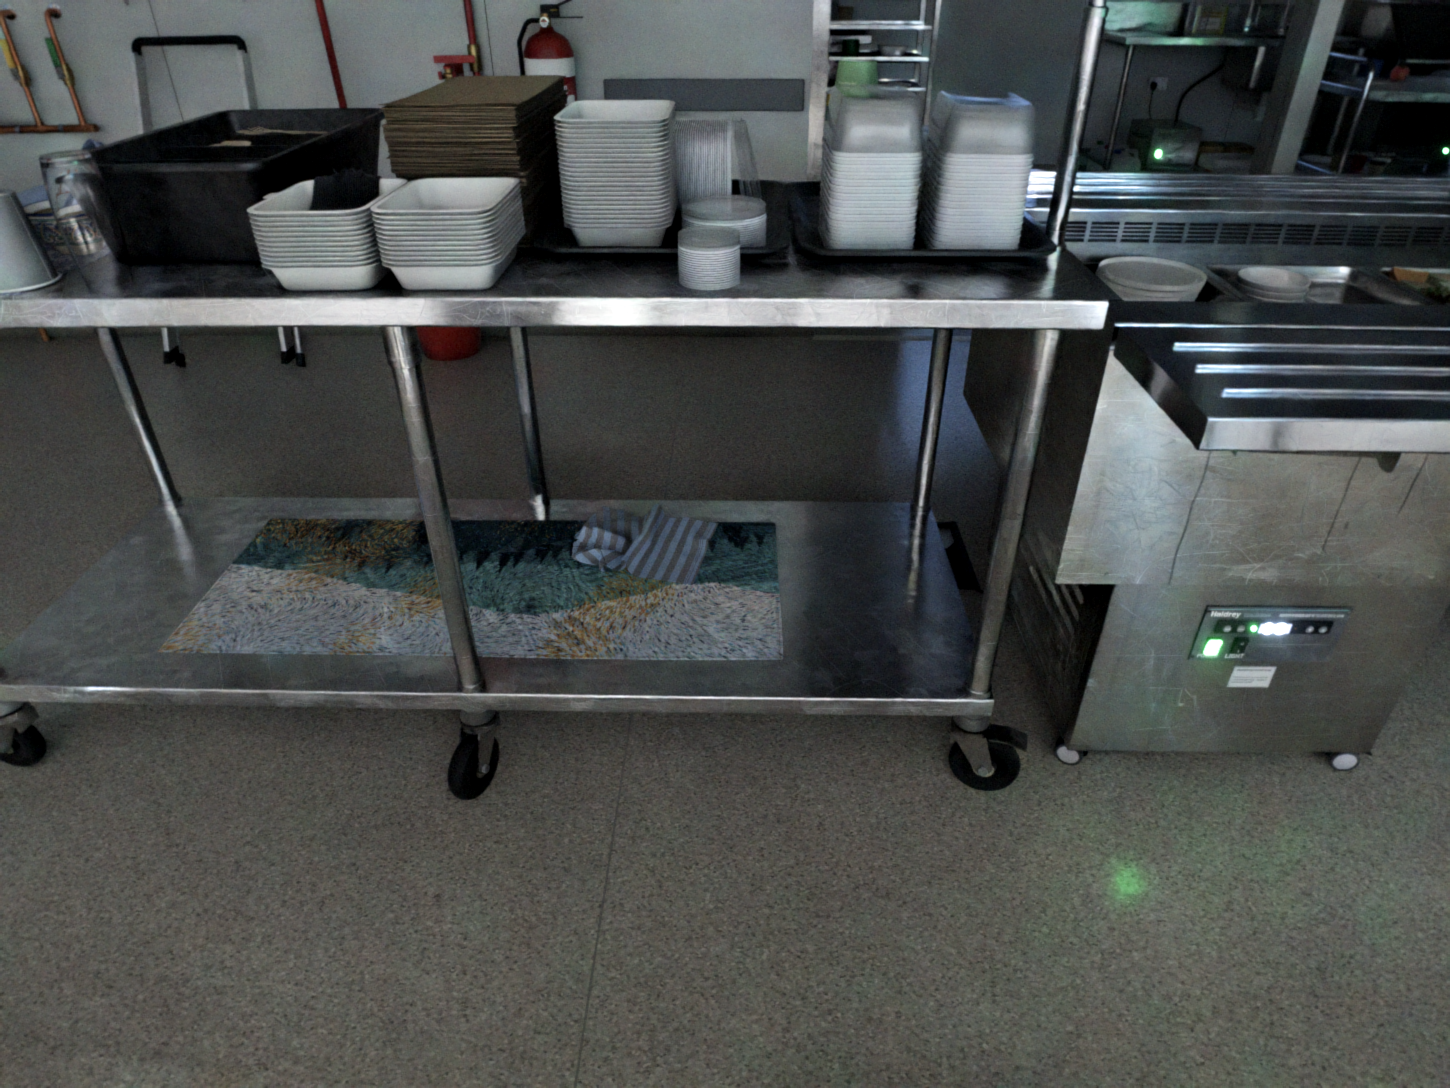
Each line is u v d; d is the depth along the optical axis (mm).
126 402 1891
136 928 1382
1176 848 1507
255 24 2975
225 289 1146
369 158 1523
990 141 1160
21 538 2323
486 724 1547
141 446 1949
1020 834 1534
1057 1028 1252
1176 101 5757
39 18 2970
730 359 3338
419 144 1228
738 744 1712
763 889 1445
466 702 1519
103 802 1591
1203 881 1452
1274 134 3061
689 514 1991
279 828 1545
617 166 1198
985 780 1598
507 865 1484
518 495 2502
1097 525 1326
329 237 1079
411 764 1670
